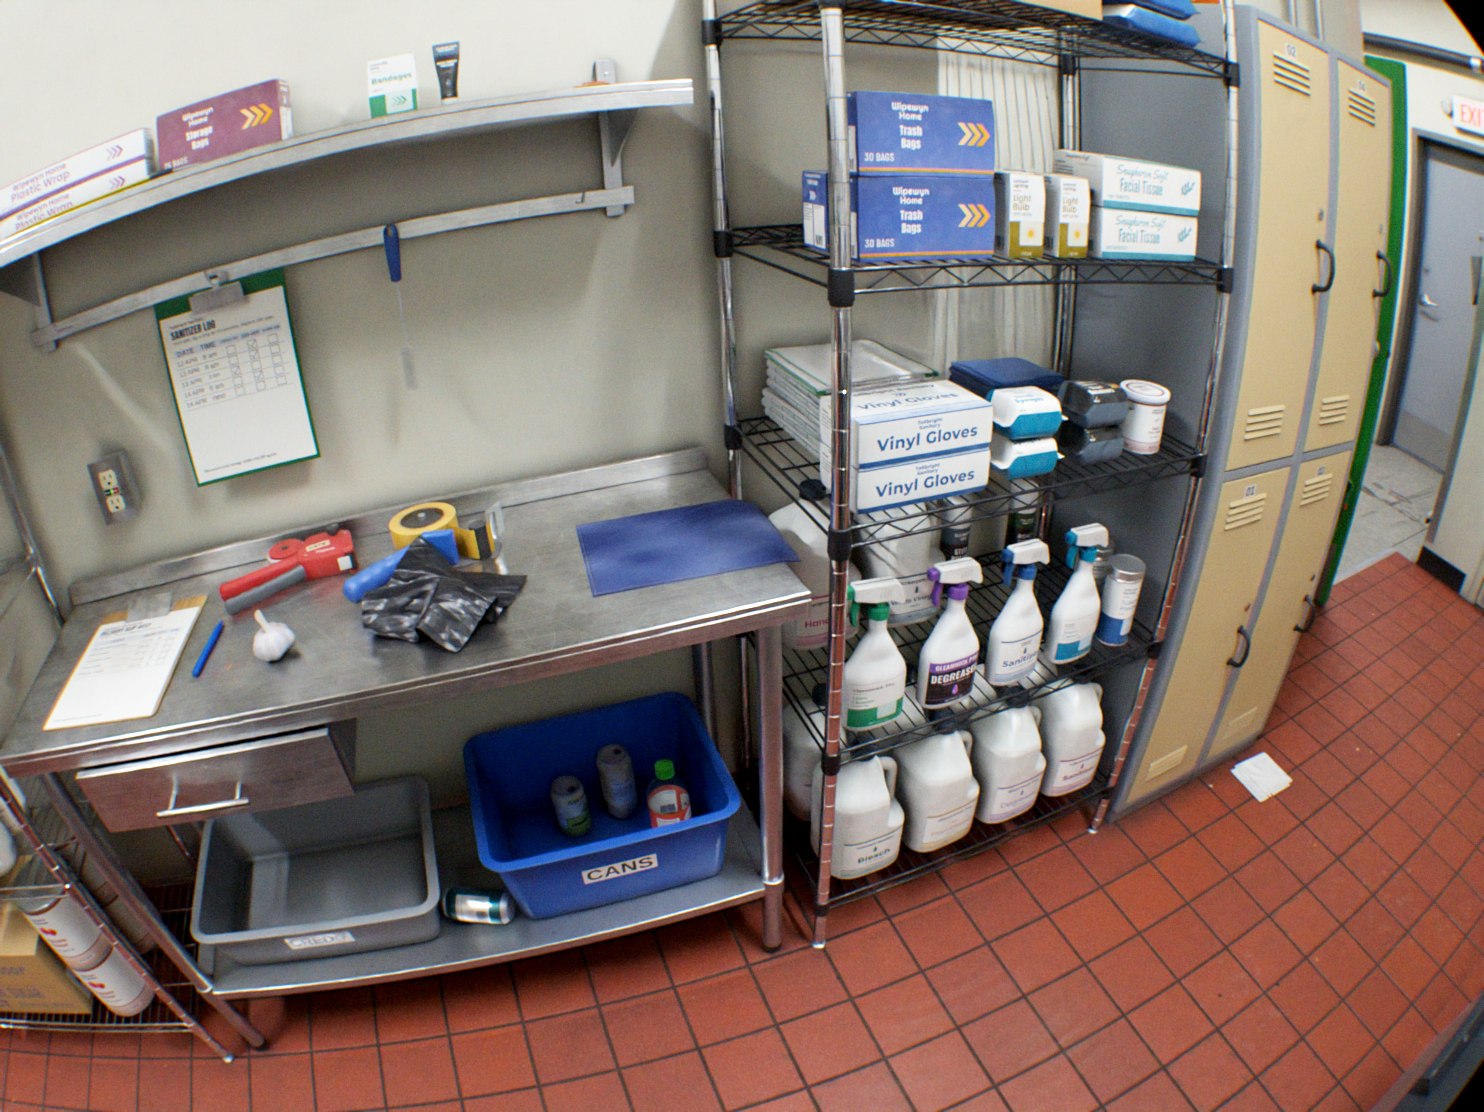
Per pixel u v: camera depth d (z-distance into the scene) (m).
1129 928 1.479
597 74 1.071
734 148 1.207
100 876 1.165
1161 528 1.452
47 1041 1.104
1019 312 1.526
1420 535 2.826
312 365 1.150
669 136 1.166
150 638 1.031
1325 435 1.365
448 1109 1.204
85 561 1.129
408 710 1.500
